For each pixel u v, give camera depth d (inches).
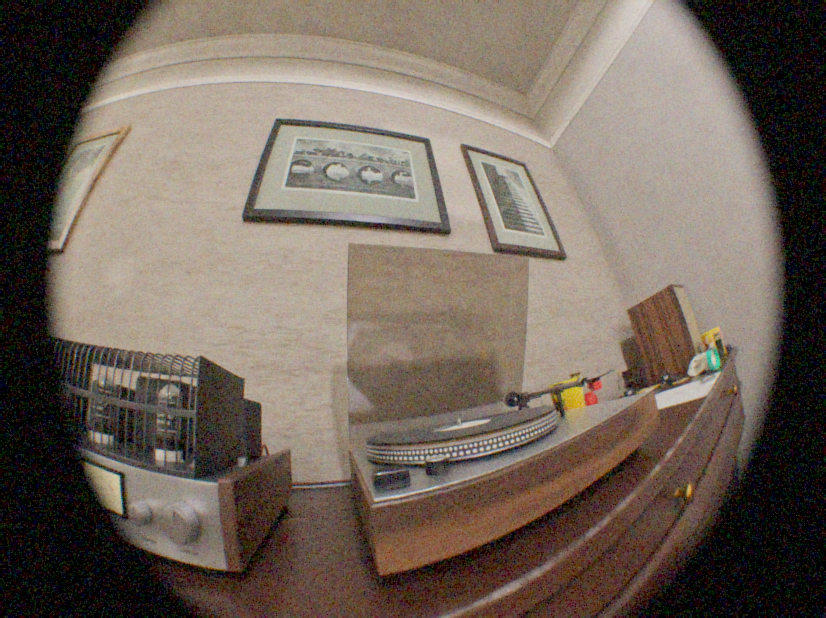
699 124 25.37
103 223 19.42
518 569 4.98
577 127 54.81
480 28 50.25
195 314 21.04
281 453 12.25
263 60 44.28
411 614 3.89
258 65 42.83
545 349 32.70
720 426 12.61
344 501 13.51
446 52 55.82
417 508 5.94
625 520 5.78
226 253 24.76
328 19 44.45
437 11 46.32
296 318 24.62
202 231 24.70
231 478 5.63
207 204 26.25
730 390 15.67
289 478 12.99
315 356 23.70
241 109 35.14
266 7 37.65
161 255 21.72
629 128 40.71
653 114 34.45
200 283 22.42
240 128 33.16
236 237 25.92
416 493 6.26
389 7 44.51
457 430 11.99
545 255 40.35
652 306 31.44
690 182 29.64
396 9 45.13
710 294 27.24
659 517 7.30
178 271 21.91
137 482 4.10
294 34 45.45
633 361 38.38
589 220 53.55
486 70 60.64
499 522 6.26
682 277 32.73
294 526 9.31
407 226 33.12
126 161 23.82
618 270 46.84
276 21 41.35
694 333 25.82
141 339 17.68
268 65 43.65
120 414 8.02
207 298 22.13
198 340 20.22
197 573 3.83
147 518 3.60
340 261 28.91
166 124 29.02
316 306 25.83
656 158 35.88
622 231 45.56
